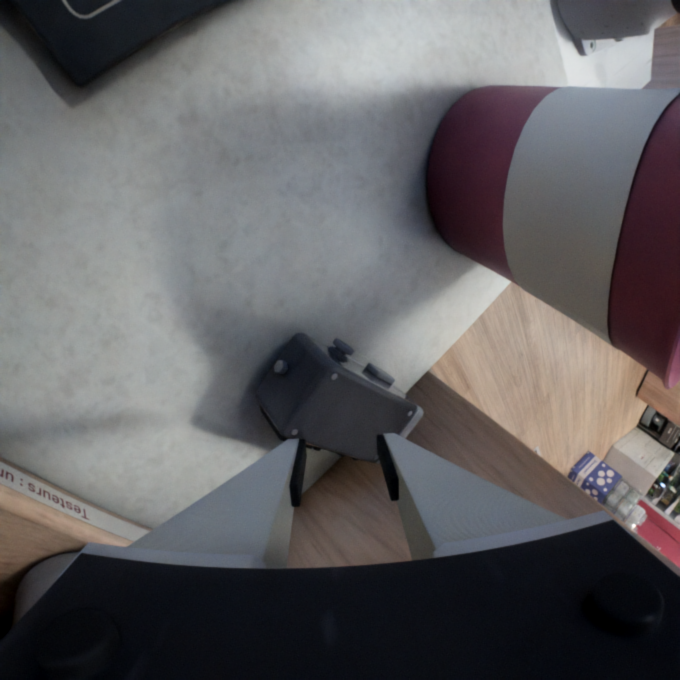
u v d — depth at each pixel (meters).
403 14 0.136
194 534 0.065
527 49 0.175
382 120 0.158
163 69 0.106
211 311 0.159
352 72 0.140
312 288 0.180
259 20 0.113
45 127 0.095
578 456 4.053
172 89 0.112
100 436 0.155
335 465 0.246
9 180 0.096
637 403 4.951
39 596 0.135
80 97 0.097
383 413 0.184
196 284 0.151
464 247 0.190
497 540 0.053
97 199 0.116
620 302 0.116
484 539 0.054
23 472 0.136
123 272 0.133
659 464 4.760
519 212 0.140
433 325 0.234
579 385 2.969
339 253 0.179
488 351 1.963
